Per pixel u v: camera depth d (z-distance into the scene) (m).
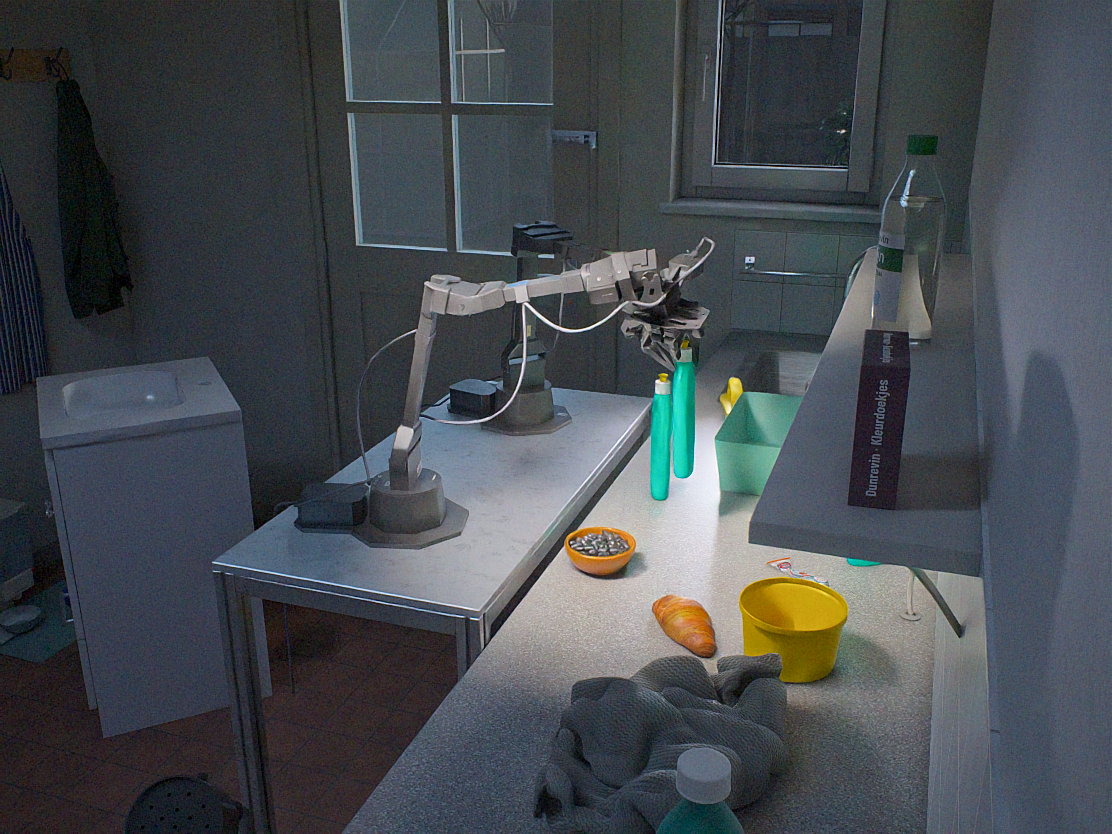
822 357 1.366
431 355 3.643
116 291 3.776
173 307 3.937
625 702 1.261
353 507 1.846
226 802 1.227
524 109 3.240
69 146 3.506
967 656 0.877
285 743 2.804
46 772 2.701
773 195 3.186
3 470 3.538
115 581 2.713
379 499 1.821
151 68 3.640
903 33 2.815
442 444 2.251
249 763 1.878
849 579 1.742
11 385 3.477
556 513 1.923
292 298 3.744
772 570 1.773
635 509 2.005
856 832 1.191
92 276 3.626
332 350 3.757
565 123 3.210
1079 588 0.408
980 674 0.736
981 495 0.943
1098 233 0.467
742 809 1.227
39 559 3.720
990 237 1.428
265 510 4.090
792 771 1.290
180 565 2.774
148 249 3.891
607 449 2.218
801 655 1.443
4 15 3.347
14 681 3.084
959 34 2.771
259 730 1.877
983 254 1.579
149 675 2.830
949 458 1.039
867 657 1.524
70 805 2.584
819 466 1.022
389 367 3.717
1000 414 0.897
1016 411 0.755
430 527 1.843
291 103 3.473
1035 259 0.747
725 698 1.377
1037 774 0.459
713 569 1.778
